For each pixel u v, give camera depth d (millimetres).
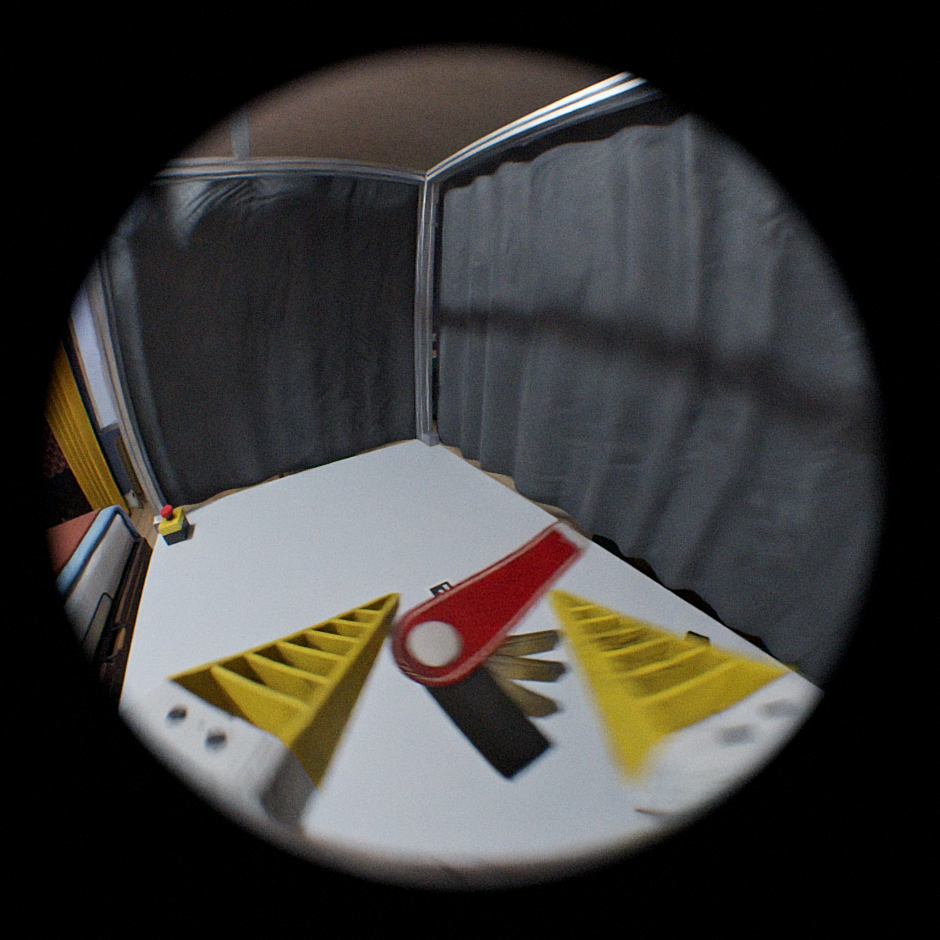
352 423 818
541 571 122
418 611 102
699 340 296
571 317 460
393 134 1060
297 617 361
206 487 583
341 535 541
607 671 53
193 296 379
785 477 231
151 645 209
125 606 529
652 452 427
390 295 720
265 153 875
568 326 471
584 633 73
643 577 449
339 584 433
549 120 233
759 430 253
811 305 135
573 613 89
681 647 54
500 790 166
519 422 680
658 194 230
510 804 149
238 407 577
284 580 420
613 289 383
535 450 621
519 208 444
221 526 511
